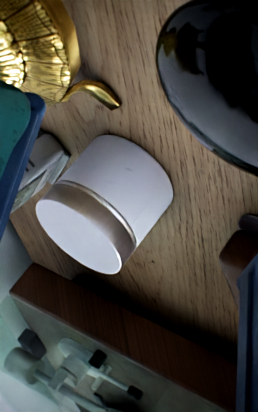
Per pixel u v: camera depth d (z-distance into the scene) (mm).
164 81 345
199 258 581
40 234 741
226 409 601
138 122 493
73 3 441
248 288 121
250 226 484
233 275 479
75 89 469
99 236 489
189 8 309
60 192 496
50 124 565
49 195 500
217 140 345
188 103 338
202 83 321
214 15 299
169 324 714
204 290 616
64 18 416
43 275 724
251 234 479
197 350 639
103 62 467
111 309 684
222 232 532
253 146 330
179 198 533
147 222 511
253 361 112
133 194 498
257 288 117
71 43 426
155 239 601
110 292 743
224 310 621
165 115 469
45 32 412
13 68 434
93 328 675
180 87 335
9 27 416
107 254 503
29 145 101
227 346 671
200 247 567
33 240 764
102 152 510
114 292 737
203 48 309
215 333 666
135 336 661
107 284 732
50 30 411
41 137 568
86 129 539
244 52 297
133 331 664
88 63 477
